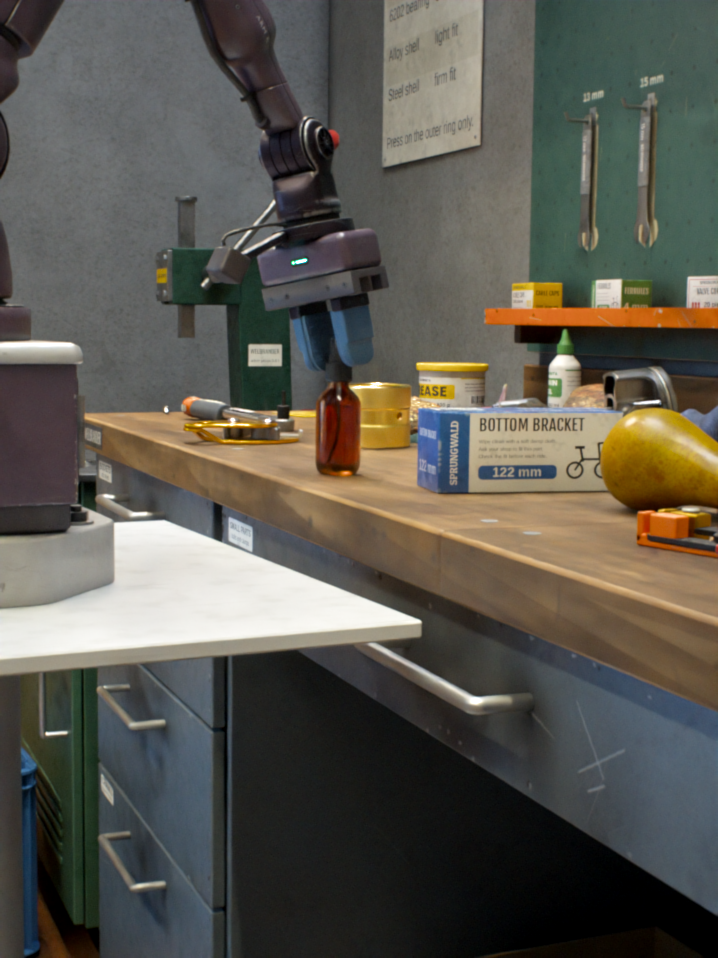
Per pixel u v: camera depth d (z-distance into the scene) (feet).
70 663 2.749
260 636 2.907
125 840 6.330
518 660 2.931
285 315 8.822
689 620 2.269
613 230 6.737
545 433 3.801
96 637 2.862
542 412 3.794
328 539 3.730
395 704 3.521
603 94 6.779
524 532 3.082
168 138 9.909
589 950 5.358
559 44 7.136
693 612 2.269
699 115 6.089
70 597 3.267
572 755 2.742
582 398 5.703
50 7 3.416
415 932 5.329
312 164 4.044
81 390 9.889
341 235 3.993
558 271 7.217
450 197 8.510
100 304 9.870
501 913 5.449
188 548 3.981
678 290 6.271
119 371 9.966
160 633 2.905
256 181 10.156
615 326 6.141
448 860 5.345
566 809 2.769
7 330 3.278
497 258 7.988
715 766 2.323
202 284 8.497
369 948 5.271
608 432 3.838
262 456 4.740
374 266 4.104
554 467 3.817
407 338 9.142
